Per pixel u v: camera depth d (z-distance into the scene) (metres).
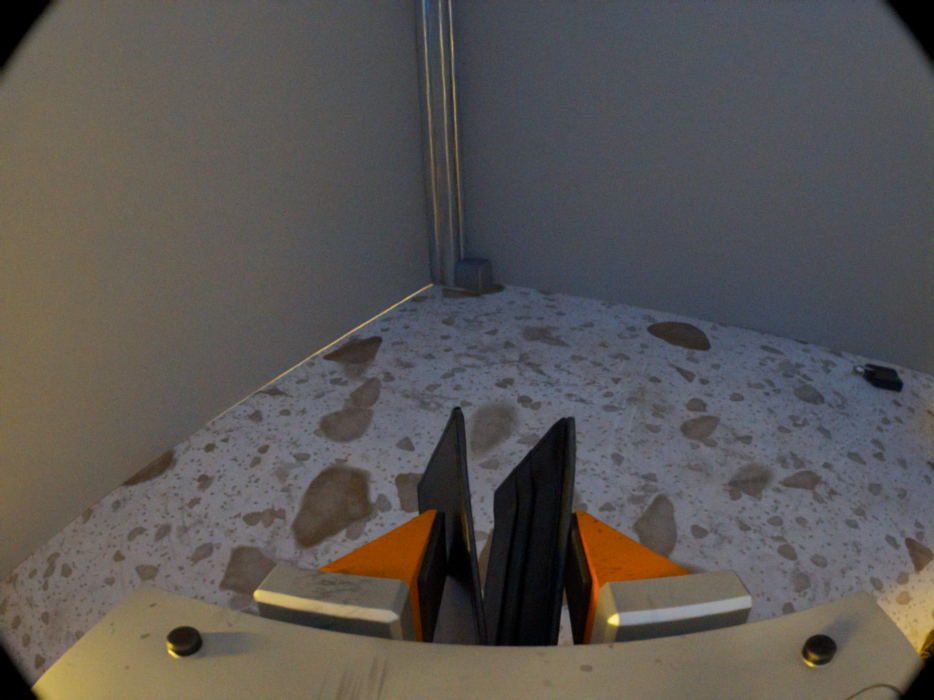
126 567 0.217
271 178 0.369
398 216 0.550
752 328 0.485
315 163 0.410
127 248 0.263
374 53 0.431
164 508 0.268
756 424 0.328
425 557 0.095
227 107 0.304
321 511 0.276
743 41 0.340
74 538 0.228
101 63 0.192
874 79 0.270
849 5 0.236
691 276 0.500
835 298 0.411
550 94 0.481
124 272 0.266
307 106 0.379
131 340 0.282
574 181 0.521
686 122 0.420
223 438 0.344
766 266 0.445
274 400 0.396
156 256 0.288
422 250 0.614
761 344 0.452
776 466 0.282
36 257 0.197
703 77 0.385
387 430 0.353
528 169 0.542
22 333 0.197
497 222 0.600
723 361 0.423
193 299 0.328
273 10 0.302
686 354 0.440
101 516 0.252
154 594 0.060
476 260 0.629
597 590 0.078
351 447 0.335
